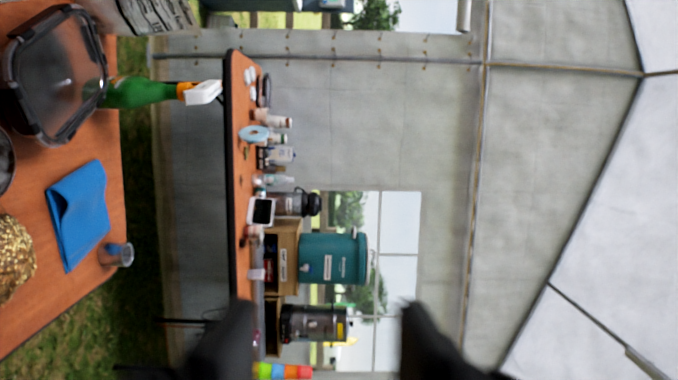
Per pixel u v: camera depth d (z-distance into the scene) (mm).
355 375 2834
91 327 1805
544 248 2730
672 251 1875
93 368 1802
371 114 2501
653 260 1977
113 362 1993
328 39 2409
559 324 2512
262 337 2273
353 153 2541
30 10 494
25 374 1330
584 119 2564
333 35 2407
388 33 2410
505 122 2560
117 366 1984
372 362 2819
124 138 2128
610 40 2471
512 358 2836
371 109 2496
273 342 2500
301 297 2716
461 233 2655
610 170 2603
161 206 2580
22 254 453
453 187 2595
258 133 1793
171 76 2432
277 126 2316
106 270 725
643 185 2248
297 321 2297
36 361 1401
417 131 2521
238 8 3481
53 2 542
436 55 2438
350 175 2567
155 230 2552
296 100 2475
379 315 2754
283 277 2269
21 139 498
